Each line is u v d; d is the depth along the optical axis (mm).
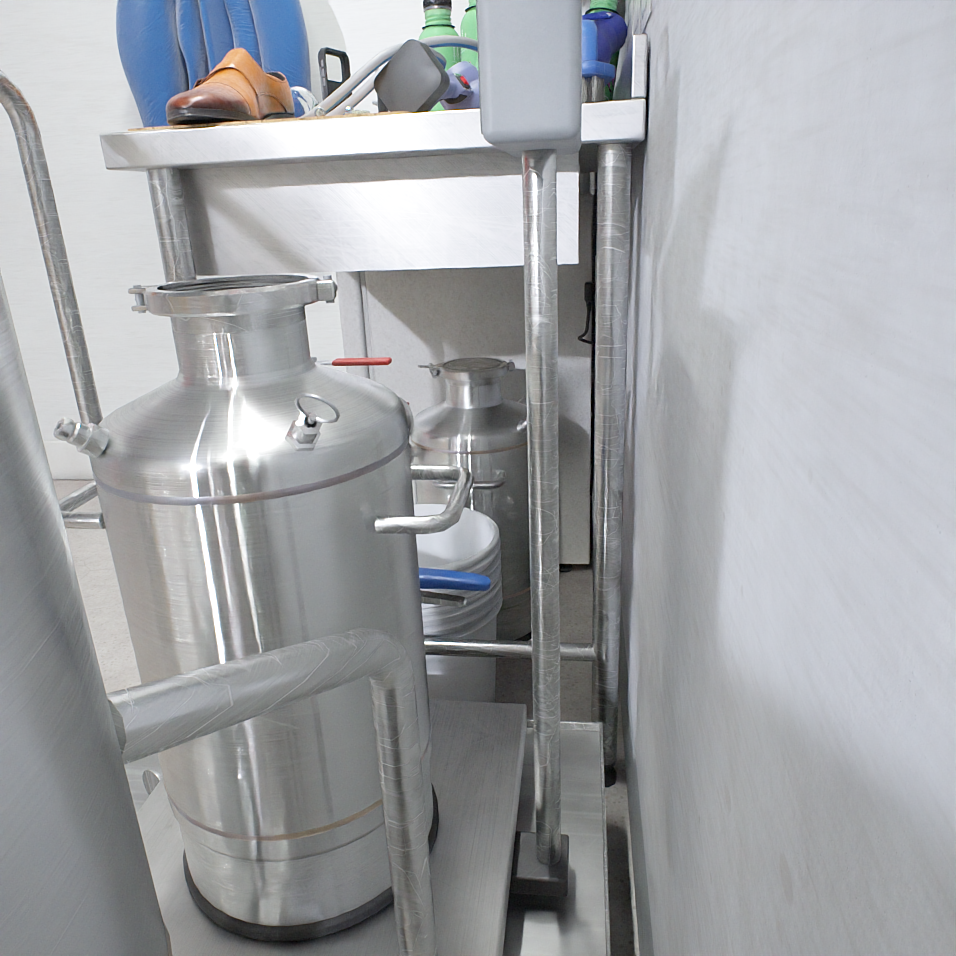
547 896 769
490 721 915
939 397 146
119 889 177
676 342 556
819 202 221
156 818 792
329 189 932
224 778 596
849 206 196
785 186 259
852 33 195
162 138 866
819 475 220
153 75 1905
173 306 532
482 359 1437
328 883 643
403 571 622
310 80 1908
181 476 508
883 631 173
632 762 1005
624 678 1199
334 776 608
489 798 798
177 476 508
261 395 554
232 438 517
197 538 523
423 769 698
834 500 207
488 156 894
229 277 635
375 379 1639
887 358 171
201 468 506
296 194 939
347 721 600
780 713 262
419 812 391
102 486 549
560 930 733
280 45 1836
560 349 1563
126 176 2192
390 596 607
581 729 1004
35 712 145
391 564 602
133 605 577
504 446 1339
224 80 907
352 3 1961
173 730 236
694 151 471
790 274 252
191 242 977
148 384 2410
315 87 2042
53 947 148
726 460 362
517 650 1073
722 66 377
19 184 2243
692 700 468
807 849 230
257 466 511
